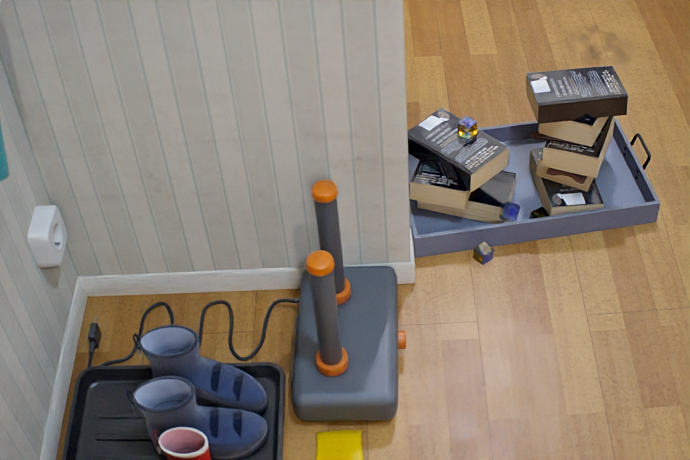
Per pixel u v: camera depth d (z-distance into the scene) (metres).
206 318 1.750
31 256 1.530
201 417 1.471
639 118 2.068
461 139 1.814
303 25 1.388
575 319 1.691
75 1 1.348
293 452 1.539
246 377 1.574
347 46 1.415
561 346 1.652
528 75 1.793
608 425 1.529
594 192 1.835
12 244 1.448
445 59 2.258
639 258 1.781
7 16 1.361
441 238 1.793
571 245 1.817
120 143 1.544
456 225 1.858
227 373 1.566
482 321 1.704
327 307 1.439
